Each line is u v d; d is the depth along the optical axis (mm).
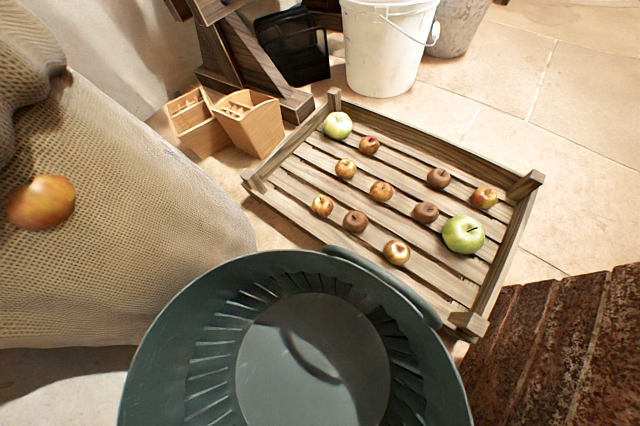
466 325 303
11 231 124
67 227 151
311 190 532
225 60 596
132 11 578
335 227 502
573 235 419
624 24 731
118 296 199
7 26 118
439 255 429
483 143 550
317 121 604
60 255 152
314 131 628
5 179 115
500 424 212
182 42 746
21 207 122
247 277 291
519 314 299
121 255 194
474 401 269
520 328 279
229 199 437
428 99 644
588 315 195
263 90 644
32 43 125
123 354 338
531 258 416
